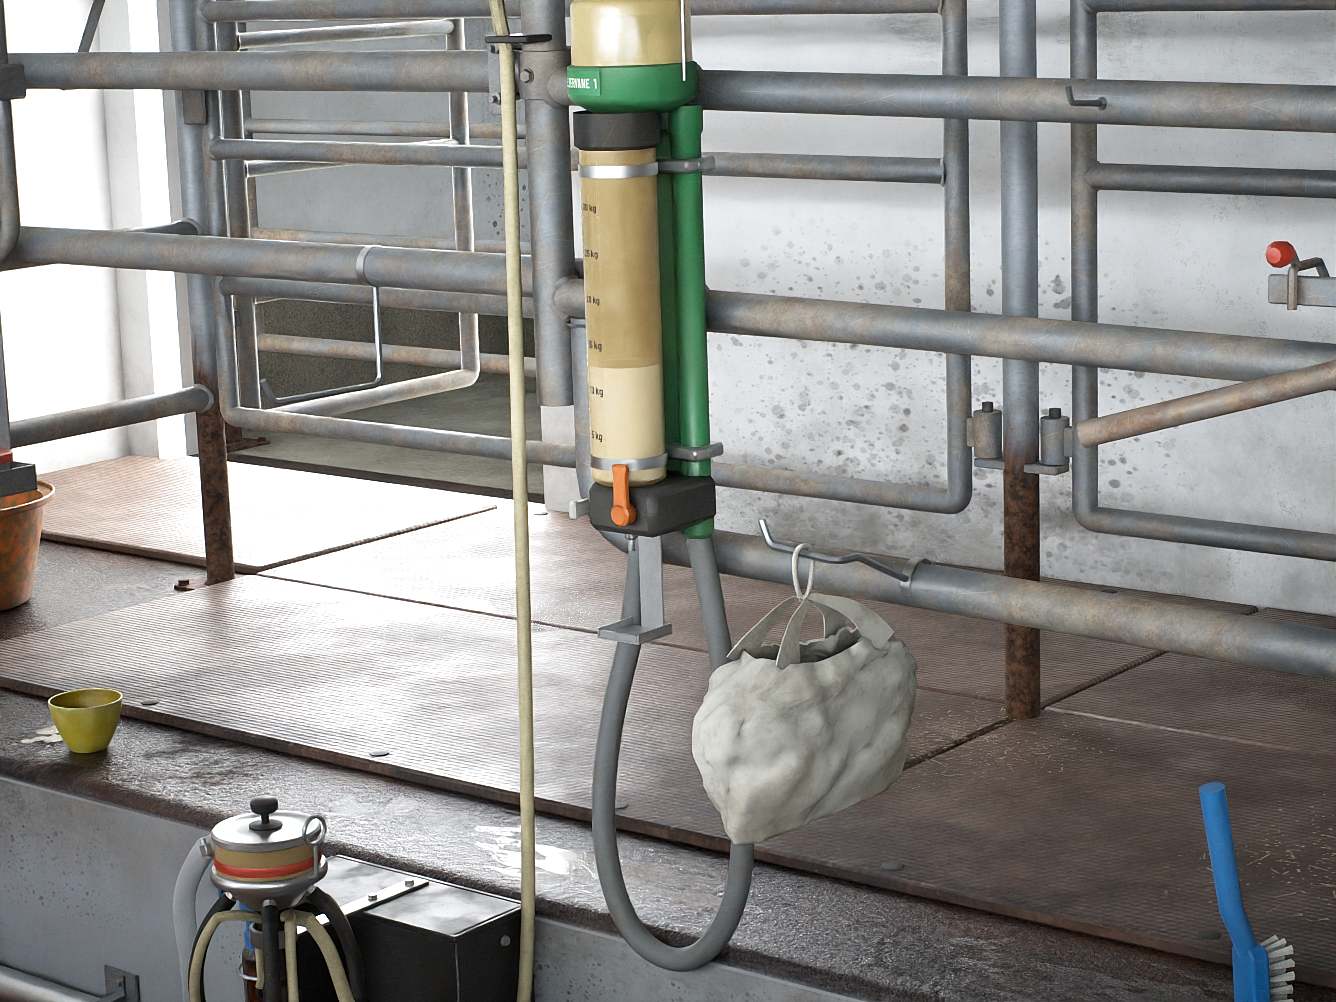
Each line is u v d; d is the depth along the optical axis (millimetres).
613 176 2735
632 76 2711
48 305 5721
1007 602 2692
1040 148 4375
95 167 5780
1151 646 2607
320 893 3006
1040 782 3411
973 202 4472
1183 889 3015
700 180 2798
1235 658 2549
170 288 5847
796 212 4699
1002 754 3532
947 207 3621
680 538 2946
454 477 5592
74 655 4191
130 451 5929
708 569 2871
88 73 3483
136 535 5047
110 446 5891
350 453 5897
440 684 3958
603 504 2822
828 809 2733
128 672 4081
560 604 4413
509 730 3715
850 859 3152
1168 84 2495
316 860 2946
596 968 3070
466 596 4489
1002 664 3964
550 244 2987
